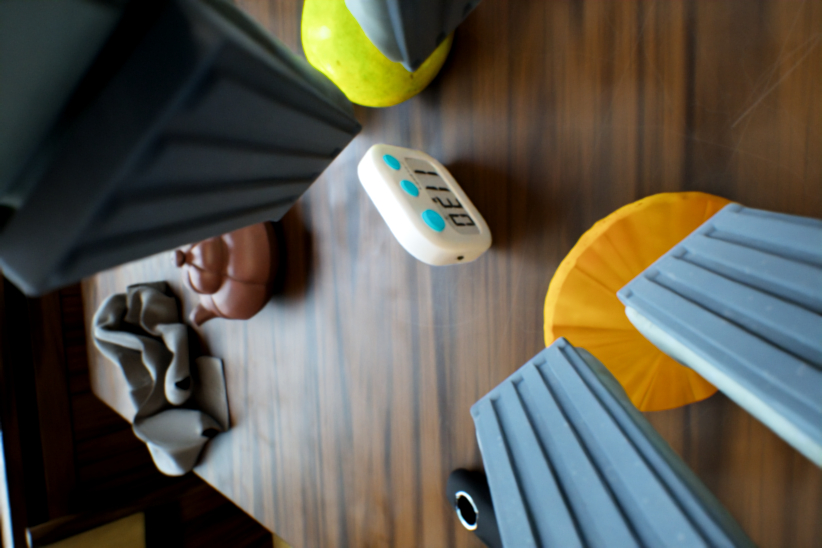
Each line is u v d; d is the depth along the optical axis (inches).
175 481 34.03
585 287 5.85
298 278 13.18
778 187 5.78
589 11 7.16
